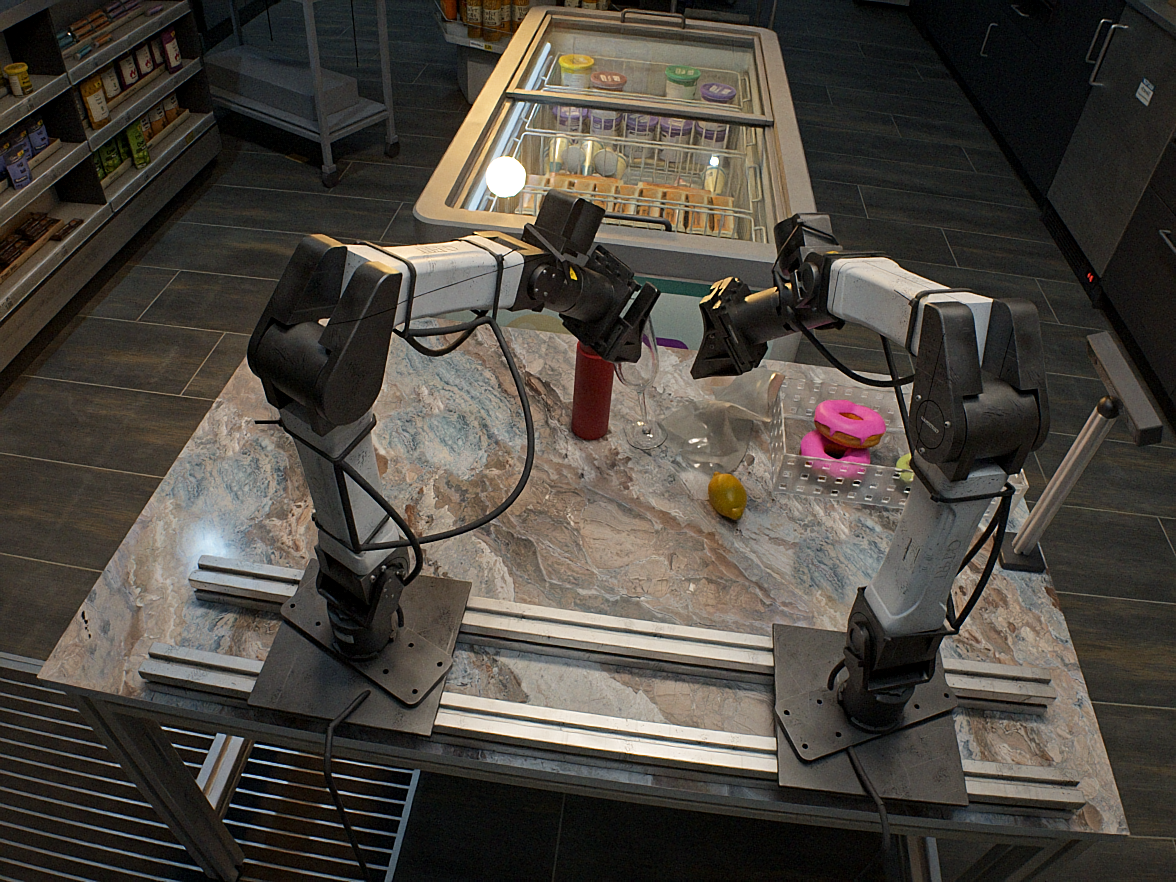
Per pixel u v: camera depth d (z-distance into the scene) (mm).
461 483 1141
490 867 1418
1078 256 3069
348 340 602
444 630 913
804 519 1130
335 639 865
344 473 701
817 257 829
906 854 1262
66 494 1981
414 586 954
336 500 715
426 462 1167
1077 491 2205
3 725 1529
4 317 2137
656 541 1086
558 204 842
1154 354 2479
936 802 794
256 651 928
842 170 3615
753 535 1103
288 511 1084
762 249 1372
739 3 5521
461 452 1186
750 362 964
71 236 2366
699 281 1400
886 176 3604
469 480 1147
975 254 3142
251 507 1085
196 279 2698
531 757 858
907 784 807
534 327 1504
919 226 3276
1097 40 2981
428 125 3694
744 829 1493
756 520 1123
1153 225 2545
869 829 882
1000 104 3867
